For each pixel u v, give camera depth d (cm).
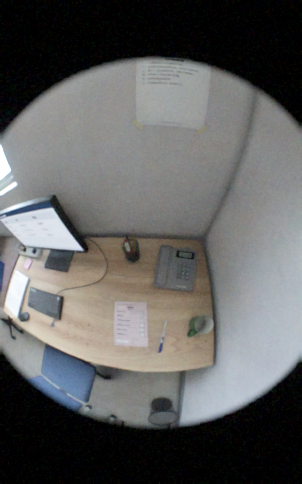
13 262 56.3
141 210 56.8
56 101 11.3
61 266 58.1
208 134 26.6
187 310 49.3
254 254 29.6
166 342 40.9
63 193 46.0
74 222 63.6
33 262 58.8
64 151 29.6
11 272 51.3
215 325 45.7
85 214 58.6
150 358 36.4
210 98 15.6
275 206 20.5
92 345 37.7
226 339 34.0
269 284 21.8
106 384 59.0
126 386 60.4
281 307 15.8
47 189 42.4
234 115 18.3
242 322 28.7
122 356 36.3
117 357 35.8
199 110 20.0
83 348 36.0
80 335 39.6
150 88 14.9
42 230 39.1
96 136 27.6
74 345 36.0
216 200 49.2
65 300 48.5
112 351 37.3
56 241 46.1
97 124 24.0
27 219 32.8
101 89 13.2
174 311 49.2
